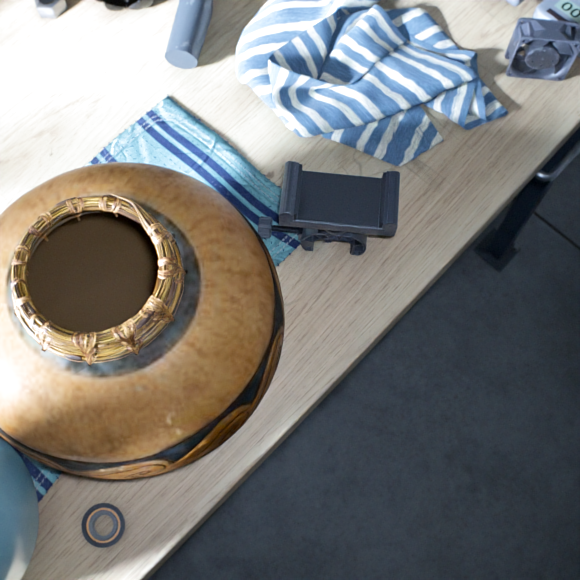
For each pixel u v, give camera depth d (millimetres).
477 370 1490
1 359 414
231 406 442
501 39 690
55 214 417
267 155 645
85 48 692
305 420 1457
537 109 660
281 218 525
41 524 532
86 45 693
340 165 640
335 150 646
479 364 1495
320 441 1442
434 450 1432
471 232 615
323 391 568
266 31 665
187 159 641
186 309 425
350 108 630
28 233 409
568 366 1490
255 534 1378
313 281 601
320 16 676
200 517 534
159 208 447
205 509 536
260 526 1384
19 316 412
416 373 1490
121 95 671
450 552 1361
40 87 676
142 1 687
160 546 526
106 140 653
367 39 658
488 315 1533
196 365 422
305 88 640
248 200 626
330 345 581
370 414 1460
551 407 1460
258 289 455
